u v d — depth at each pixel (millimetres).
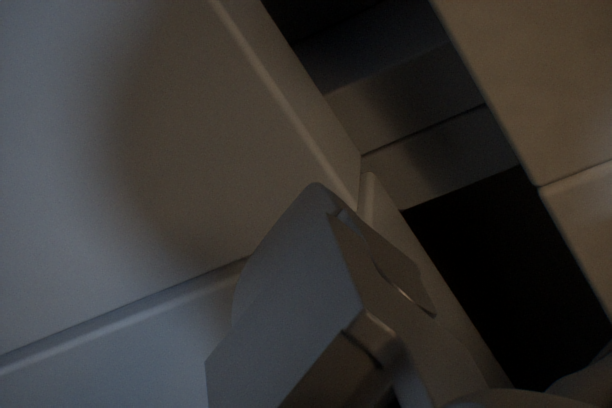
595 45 225
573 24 222
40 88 254
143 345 298
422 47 269
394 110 277
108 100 255
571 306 346
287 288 165
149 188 268
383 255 175
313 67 287
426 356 143
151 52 247
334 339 142
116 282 286
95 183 268
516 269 339
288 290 164
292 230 194
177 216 272
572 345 355
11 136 262
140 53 247
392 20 283
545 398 93
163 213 272
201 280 289
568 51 226
